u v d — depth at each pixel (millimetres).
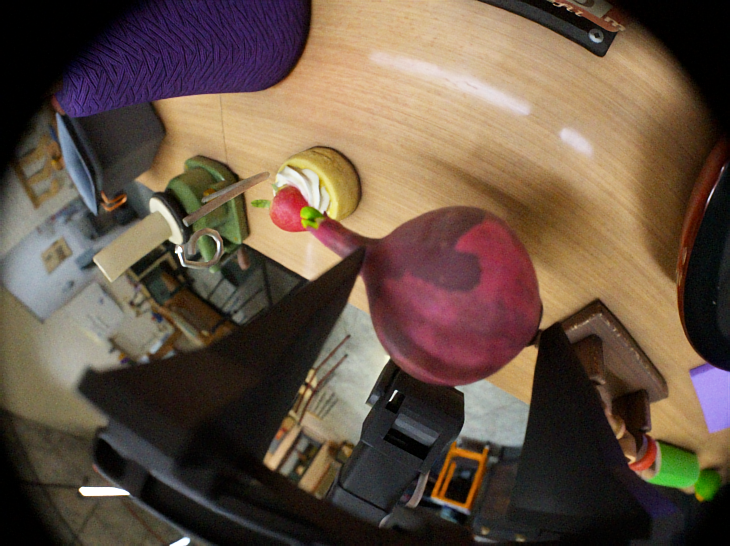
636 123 86
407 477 180
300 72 159
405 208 218
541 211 162
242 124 219
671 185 94
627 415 187
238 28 92
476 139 150
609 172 116
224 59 107
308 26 126
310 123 193
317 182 187
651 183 103
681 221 102
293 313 61
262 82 154
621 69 70
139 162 294
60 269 2230
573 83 93
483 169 163
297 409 1852
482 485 3247
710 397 141
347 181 202
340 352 2619
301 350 64
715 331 86
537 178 147
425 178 189
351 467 184
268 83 160
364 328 2067
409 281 75
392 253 83
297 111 188
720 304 85
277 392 61
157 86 92
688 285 90
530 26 80
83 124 162
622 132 95
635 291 155
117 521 1743
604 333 177
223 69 114
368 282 97
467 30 98
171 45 73
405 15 103
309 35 132
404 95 147
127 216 2870
